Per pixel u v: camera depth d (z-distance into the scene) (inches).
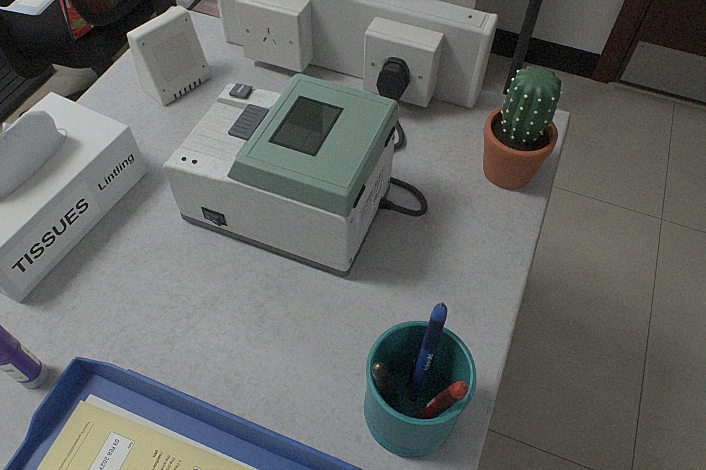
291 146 20.01
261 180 19.98
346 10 27.13
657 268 62.83
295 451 17.58
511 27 79.87
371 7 26.48
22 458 18.74
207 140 22.72
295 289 22.88
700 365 56.38
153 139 27.48
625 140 74.00
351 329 21.91
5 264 20.87
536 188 26.04
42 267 22.64
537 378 55.45
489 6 78.71
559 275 62.16
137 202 25.28
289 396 20.39
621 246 64.45
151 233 24.34
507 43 81.50
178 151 22.03
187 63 28.50
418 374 18.66
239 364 21.05
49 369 20.82
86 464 18.65
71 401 19.92
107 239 24.13
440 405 16.42
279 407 20.16
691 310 59.89
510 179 25.17
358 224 21.71
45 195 21.73
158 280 23.03
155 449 18.96
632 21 72.12
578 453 51.43
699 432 52.59
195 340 21.57
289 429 19.72
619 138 74.19
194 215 23.81
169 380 20.66
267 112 22.01
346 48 28.89
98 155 23.00
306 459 17.87
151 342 21.49
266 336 21.70
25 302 22.37
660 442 52.05
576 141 73.75
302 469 18.75
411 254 23.90
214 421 18.77
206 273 23.25
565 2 74.21
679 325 58.88
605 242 64.74
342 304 22.52
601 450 51.60
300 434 19.63
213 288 22.85
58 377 20.65
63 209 22.42
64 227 22.86
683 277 62.21
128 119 28.24
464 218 25.01
